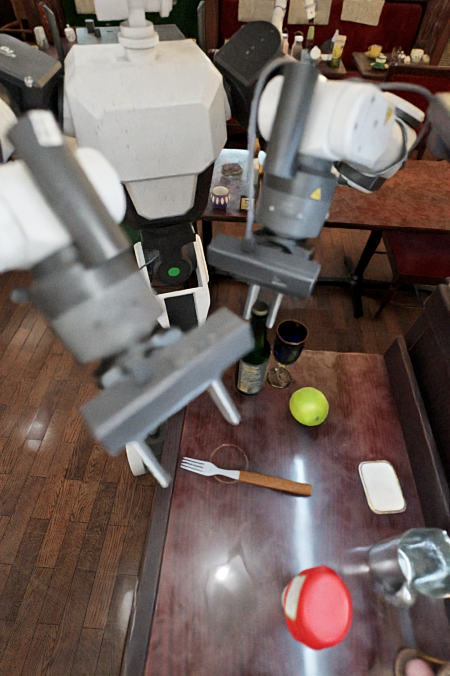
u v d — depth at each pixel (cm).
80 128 55.8
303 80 31.1
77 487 134.9
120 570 119.0
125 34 51.5
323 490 55.4
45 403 156.3
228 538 51.0
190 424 61.6
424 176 161.5
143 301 26.9
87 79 51.2
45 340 177.7
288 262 35.9
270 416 62.9
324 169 37.3
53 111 56.8
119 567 119.5
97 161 27.2
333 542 51.0
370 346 180.0
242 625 45.0
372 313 194.1
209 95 55.9
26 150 20.7
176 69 53.7
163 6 49.4
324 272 214.0
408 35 303.0
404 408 61.2
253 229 239.3
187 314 94.6
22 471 138.1
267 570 48.7
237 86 59.8
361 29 302.1
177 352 22.9
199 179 67.8
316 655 43.4
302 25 302.6
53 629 109.2
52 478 136.8
